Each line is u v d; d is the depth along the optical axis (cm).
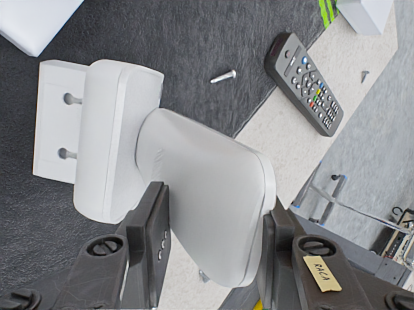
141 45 24.6
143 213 8.9
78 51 21.8
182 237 11.0
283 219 8.4
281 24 33.9
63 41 21.0
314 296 5.8
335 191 234.9
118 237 8.1
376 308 6.2
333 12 39.2
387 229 383.7
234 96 32.6
